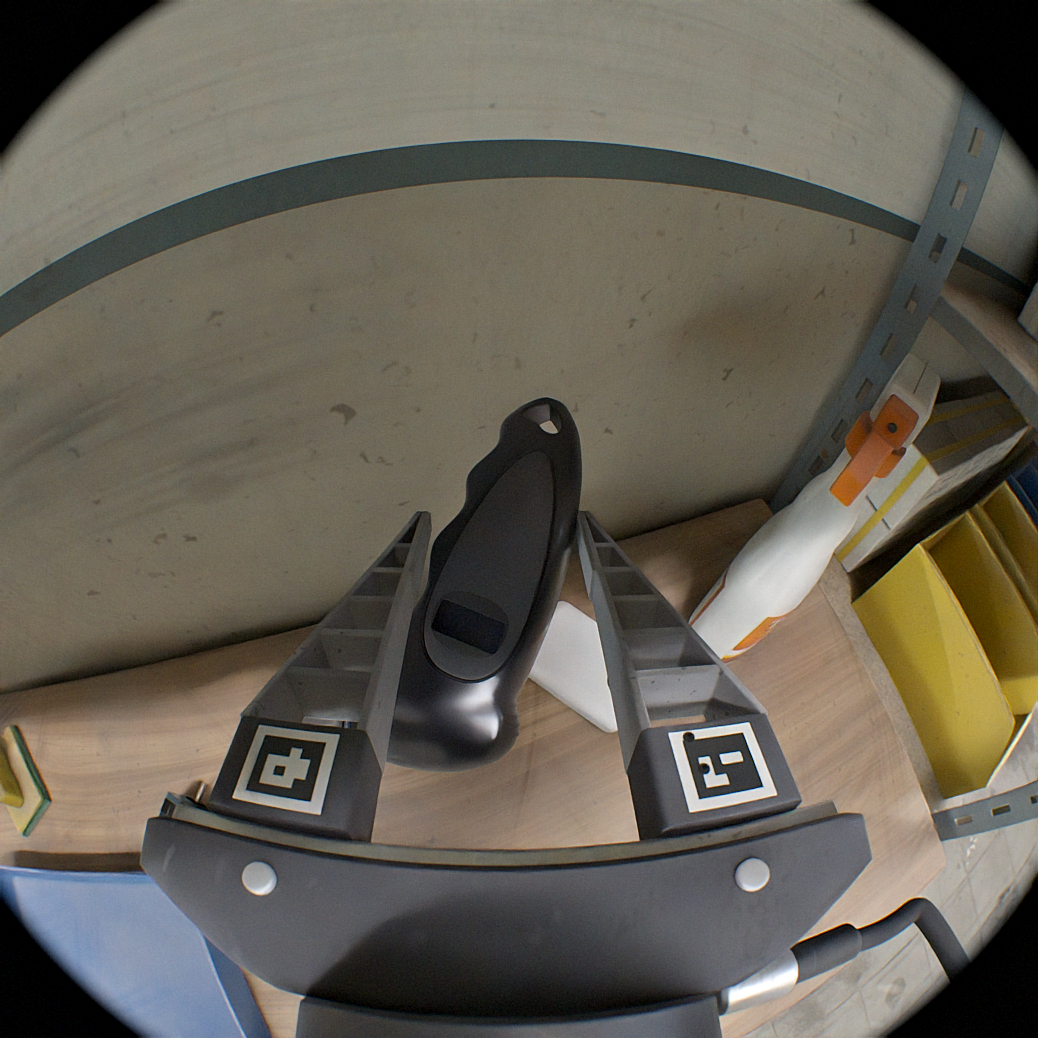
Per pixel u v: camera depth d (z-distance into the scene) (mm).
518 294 214
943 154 167
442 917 51
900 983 597
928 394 152
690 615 385
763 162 177
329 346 201
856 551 451
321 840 67
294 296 175
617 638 111
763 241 221
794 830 59
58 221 94
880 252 244
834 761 306
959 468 344
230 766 73
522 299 217
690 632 112
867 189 196
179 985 168
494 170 159
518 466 164
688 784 74
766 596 270
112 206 105
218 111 99
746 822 70
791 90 139
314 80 105
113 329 144
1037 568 378
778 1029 614
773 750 78
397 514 316
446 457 289
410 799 293
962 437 369
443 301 204
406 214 164
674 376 296
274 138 117
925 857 239
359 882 55
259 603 340
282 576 324
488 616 153
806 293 264
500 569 156
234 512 258
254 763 75
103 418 172
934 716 334
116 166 94
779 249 228
